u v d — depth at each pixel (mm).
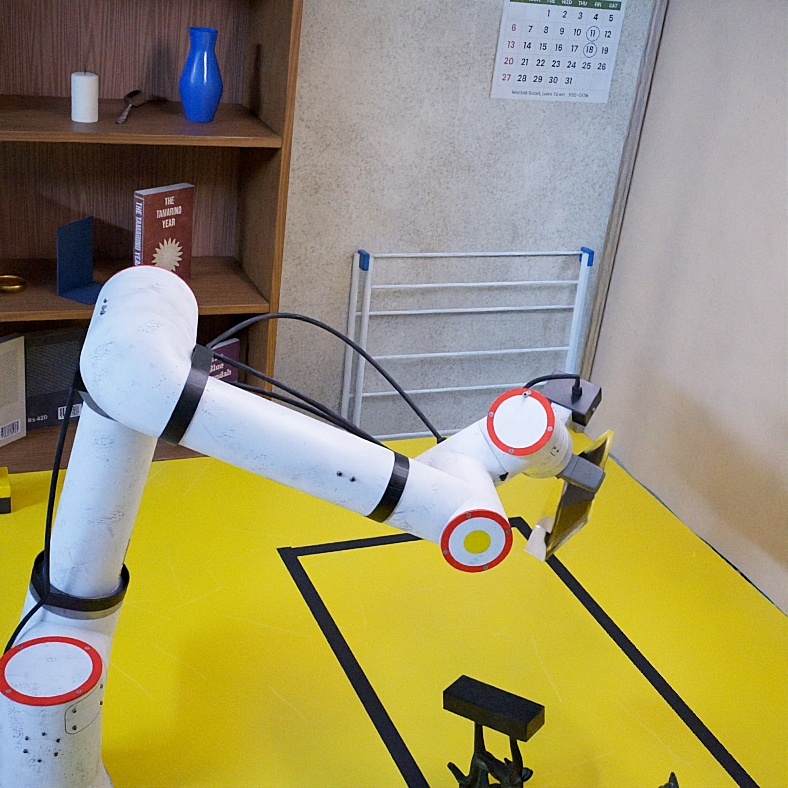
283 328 2531
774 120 1880
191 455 2246
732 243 1995
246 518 1995
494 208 2601
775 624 1891
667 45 2127
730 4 1966
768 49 1888
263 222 2171
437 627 1774
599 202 2702
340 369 2633
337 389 2654
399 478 1190
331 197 2438
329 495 1182
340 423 1265
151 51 2151
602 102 2583
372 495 1183
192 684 1588
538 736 1575
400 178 2480
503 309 2701
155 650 1645
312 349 2582
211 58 2026
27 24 2050
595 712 1635
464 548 1218
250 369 1215
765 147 1904
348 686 1623
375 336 2630
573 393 1425
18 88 2091
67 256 2068
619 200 2263
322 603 1795
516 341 2787
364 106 2377
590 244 2745
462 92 2447
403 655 1701
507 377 2825
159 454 2234
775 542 1938
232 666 1633
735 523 2033
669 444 2200
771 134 1888
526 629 1796
